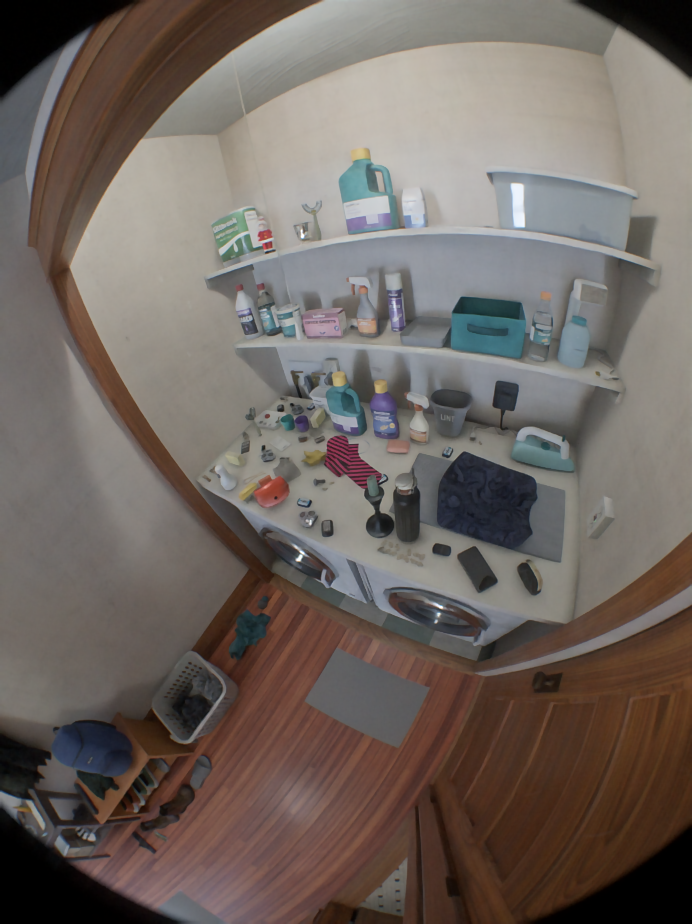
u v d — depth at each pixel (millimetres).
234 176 823
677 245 206
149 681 989
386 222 639
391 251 885
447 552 786
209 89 298
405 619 1496
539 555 711
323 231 924
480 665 1081
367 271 986
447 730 960
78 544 718
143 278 752
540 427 1077
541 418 1048
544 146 369
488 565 725
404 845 426
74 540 702
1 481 420
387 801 683
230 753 915
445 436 1169
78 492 717
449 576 743
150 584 1046
